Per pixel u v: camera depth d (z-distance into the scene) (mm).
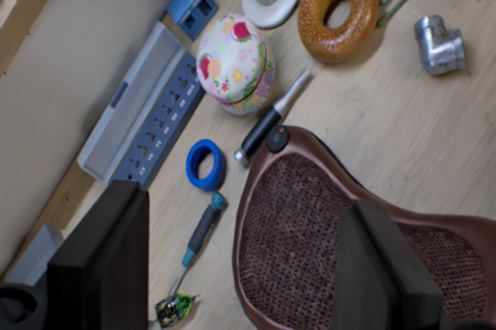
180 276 668
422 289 69
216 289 644
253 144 646
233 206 658
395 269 75
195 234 653
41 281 82
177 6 704
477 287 444
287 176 537
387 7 628
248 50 606
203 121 704
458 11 590
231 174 669
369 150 600
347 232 99
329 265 498
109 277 74
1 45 550
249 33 612
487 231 460
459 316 444
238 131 678
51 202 791
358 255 89
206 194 678
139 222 96
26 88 676
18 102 677
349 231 97
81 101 751
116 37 738
